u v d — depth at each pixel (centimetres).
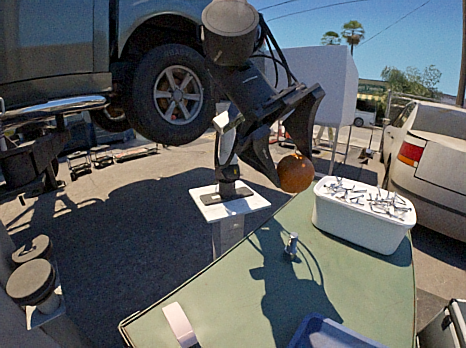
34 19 46.4
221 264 39.4
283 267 38.1
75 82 76.7
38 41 52.7
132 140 602.2
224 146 56.2
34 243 34.1
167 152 427.9
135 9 78.5
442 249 115.0
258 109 19.1
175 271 123.0
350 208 40.1
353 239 42.2
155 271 121.7
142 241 150.3
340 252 40.7
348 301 28.4
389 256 37.0
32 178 40.8
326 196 44.2
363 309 26.2
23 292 21.4
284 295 31.6
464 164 82.4
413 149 119.5
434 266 101.2
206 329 25.9
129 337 22.9
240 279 35.6
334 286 32.1
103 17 70.4
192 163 347.3
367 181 270.6
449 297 72.9
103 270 117.0
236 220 70.4
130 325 25.1
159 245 147.0
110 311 88.9
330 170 226.6
